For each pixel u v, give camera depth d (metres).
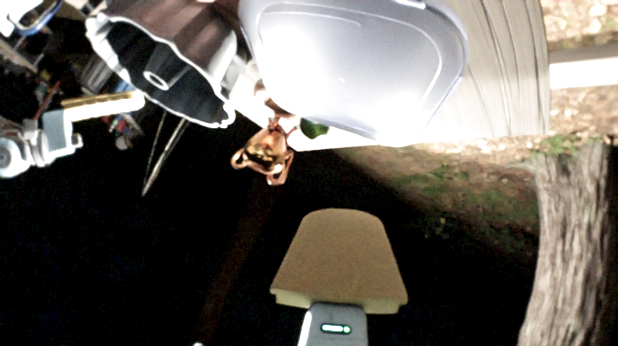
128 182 5.848
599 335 0.306
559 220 0.721
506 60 0.128
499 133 0.208
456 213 2.597
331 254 0.183
